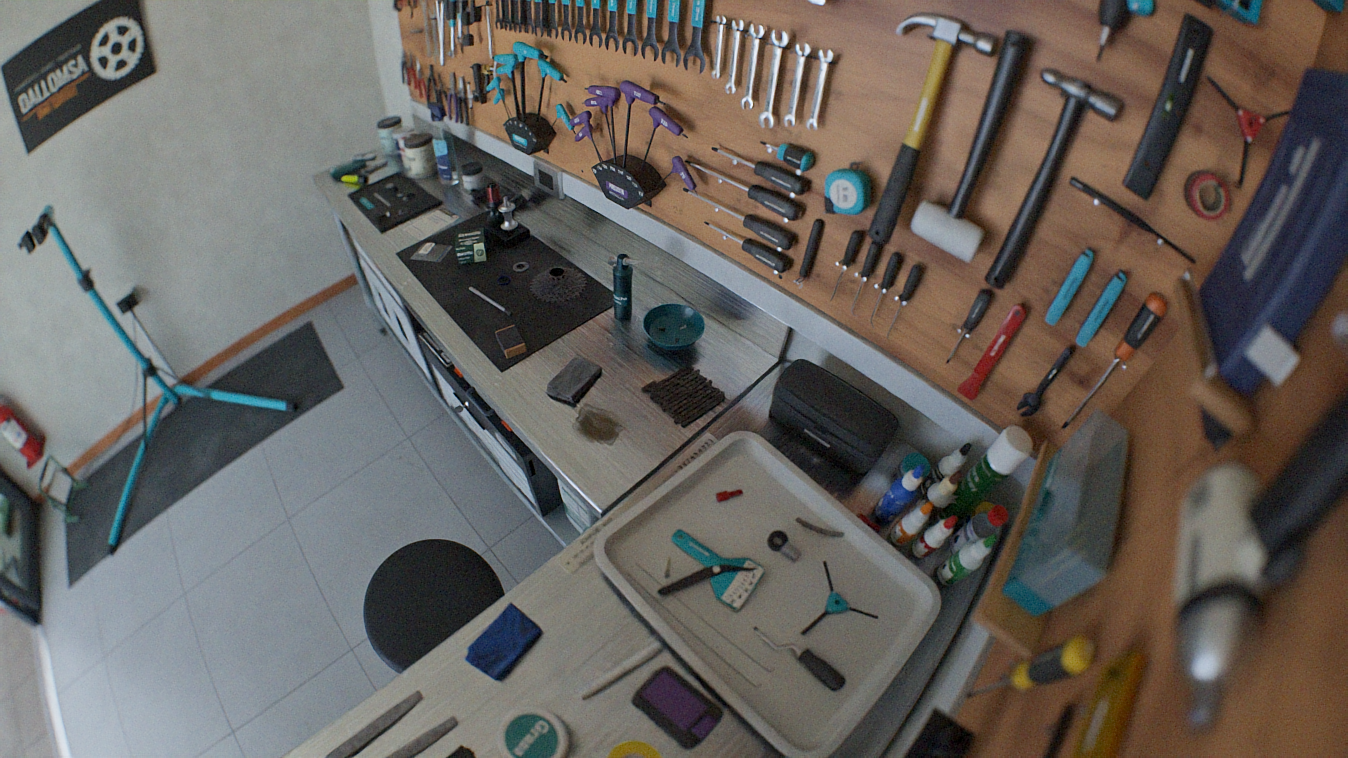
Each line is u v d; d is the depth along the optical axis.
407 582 0.953
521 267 1.206
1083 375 0.570
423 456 1.781
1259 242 0.209
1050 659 0.297
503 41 1.135
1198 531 0.169
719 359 1.028
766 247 0.900
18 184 0.721
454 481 1.721
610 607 0.669
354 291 2.440
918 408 0.821
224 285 1.852
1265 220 0.203
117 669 0.860
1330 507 0.081
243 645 1.136
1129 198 0.421
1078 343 0.532
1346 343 0.083
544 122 1.178
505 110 1.297
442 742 0.500
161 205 1.403
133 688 0.844
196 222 1.590
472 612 0.928
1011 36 0.409
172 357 1.742
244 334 2.060
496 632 0.614
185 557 1.288
